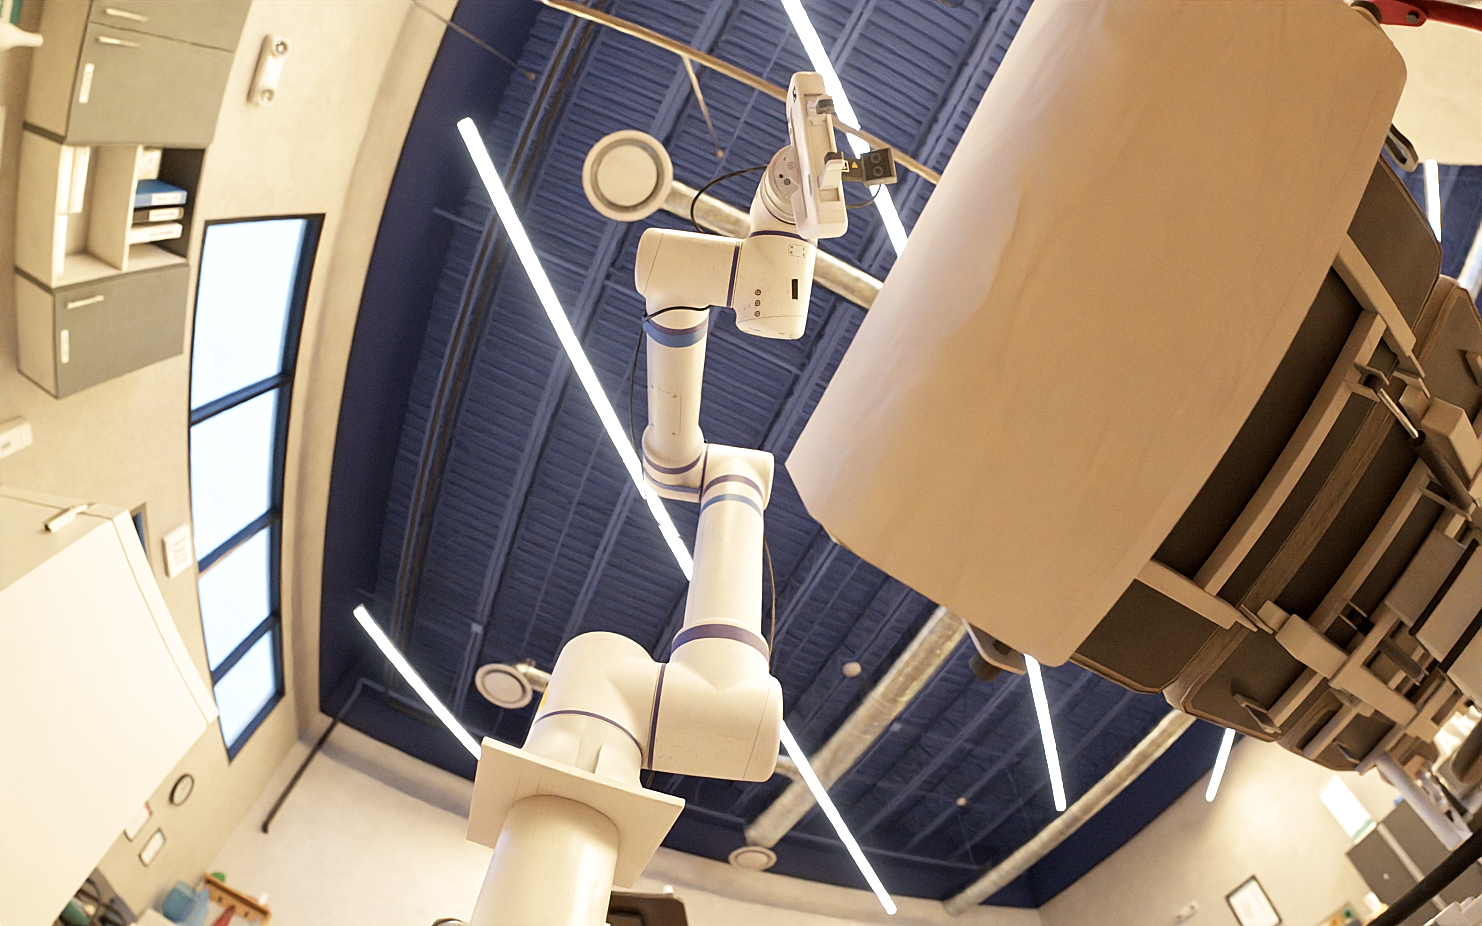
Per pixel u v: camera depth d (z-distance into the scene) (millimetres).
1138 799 7320
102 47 936
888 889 7402
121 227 1414
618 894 1492
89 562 811
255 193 2334
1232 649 578
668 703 733
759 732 728
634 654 815
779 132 4608
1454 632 354
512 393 5598
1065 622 372
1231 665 589
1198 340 300
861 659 6212
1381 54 199
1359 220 364
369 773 5599
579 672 748
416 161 3730
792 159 639
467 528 6248
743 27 4219
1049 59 309
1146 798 7194
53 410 1531
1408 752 742
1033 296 328
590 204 4896
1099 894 7001
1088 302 318
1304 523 526
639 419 5714
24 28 758
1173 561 519
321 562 4904
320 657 5514
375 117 2992
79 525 829
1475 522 465
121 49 1007
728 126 4588
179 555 2698
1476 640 322
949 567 389
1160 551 514
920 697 6479
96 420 1812
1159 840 6594
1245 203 268
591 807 577
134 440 2116
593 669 754
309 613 4949
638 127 4585
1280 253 267
